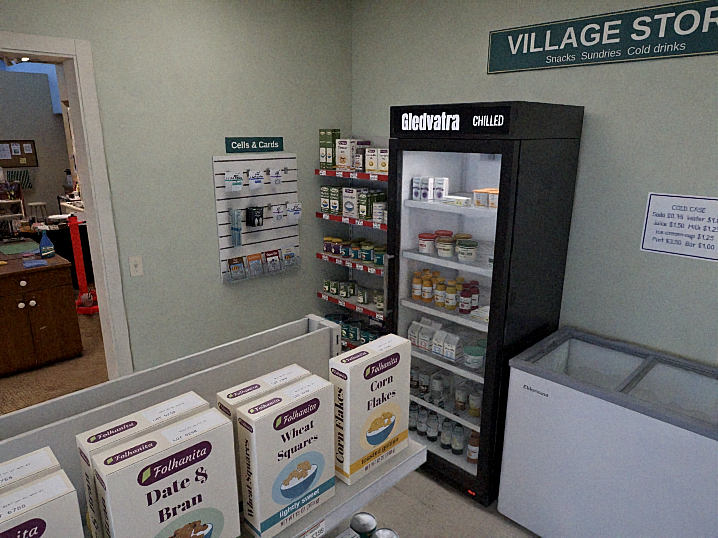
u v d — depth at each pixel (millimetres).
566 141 2328
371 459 1066
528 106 2019
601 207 2477
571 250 2625
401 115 2382
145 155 2628
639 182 2334
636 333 2469
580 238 2580
